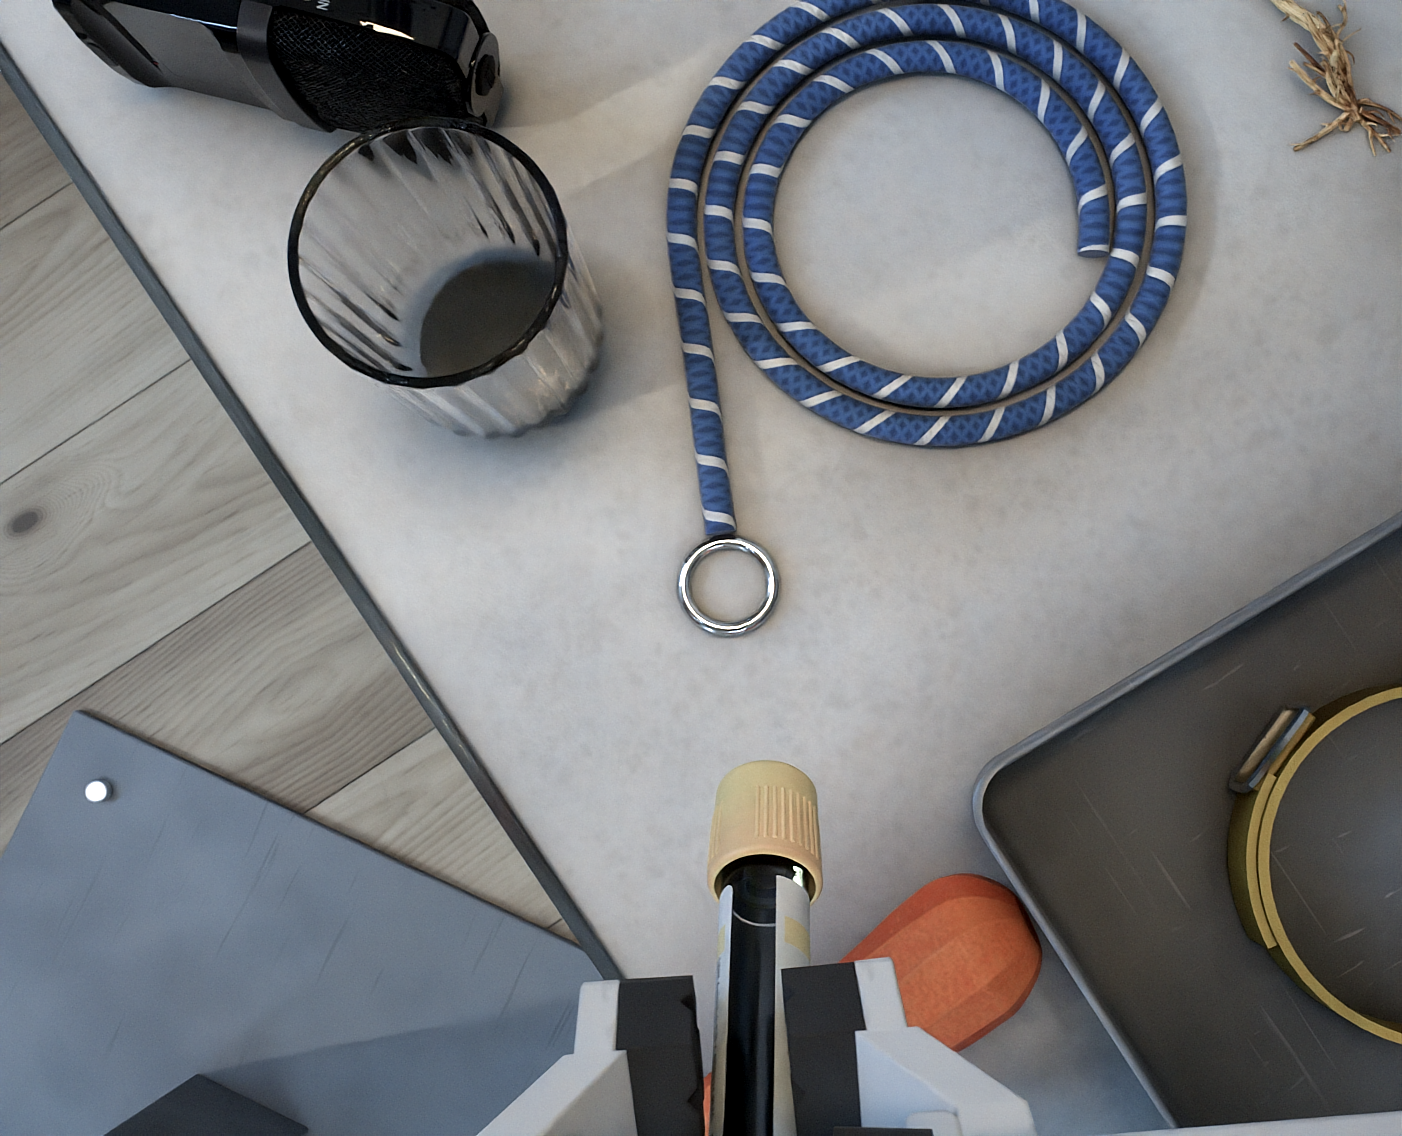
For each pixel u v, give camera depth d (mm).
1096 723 447
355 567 465
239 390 470
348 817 1264
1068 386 448
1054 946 388
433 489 465
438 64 410
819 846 237
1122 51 455
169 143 476
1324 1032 438
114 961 1253
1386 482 451
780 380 454
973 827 450
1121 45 463
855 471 459
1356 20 460
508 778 458
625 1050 190
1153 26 463
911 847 450
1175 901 443
